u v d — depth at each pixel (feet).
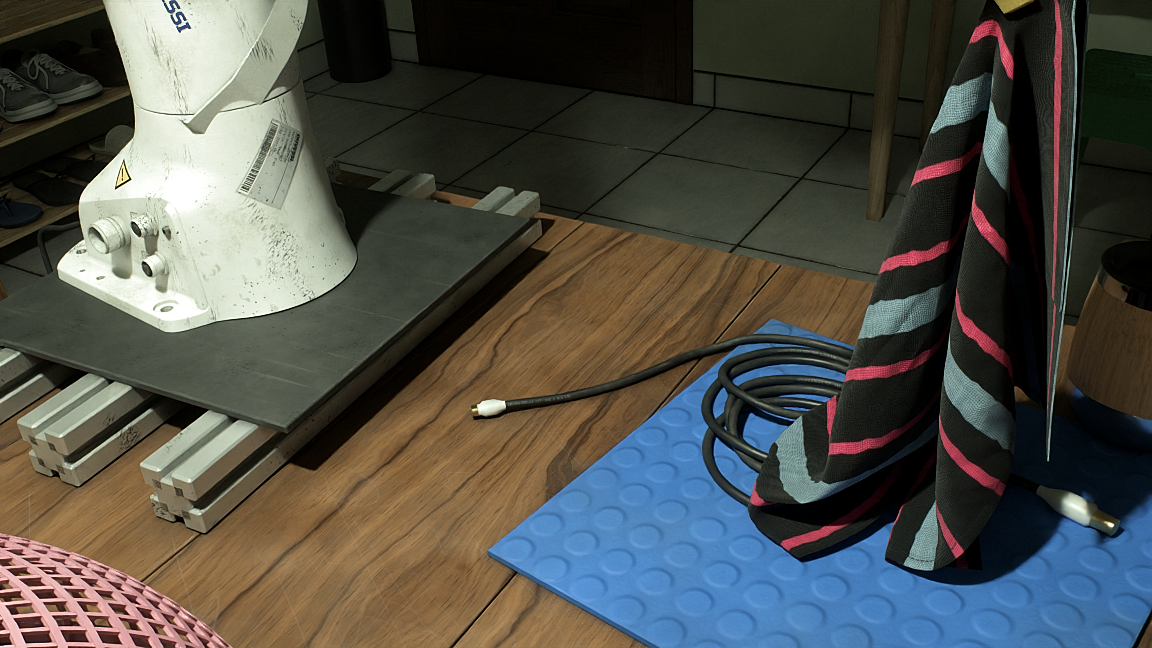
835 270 7.877
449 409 2.432
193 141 2.348
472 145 10.200
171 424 2.438
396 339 2.430
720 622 1.849
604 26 10.839
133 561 2.071
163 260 2.503
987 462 1.783
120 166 2.521
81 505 2.218
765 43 10.097
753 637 1.818
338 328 2.452
